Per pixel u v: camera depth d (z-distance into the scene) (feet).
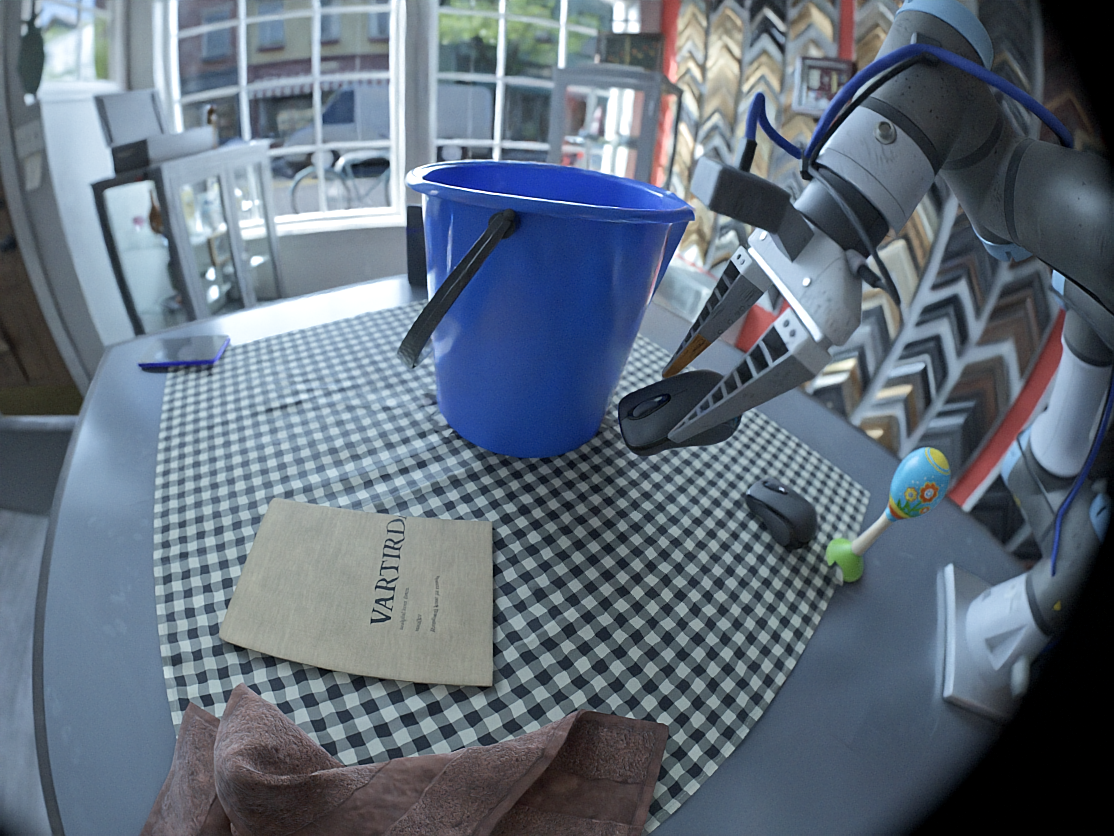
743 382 0.570
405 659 0.709
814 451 1.225
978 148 0.199
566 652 0.729
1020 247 0.196
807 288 0.461
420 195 6.889
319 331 1.999
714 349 1.943
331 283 7.474
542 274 0.911
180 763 0.357
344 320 2.106
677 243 1.076
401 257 7.513
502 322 1.022
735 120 4.808
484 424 1.266
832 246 0.430
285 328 2.022
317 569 0.900
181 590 0.773
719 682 0.581
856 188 0.383
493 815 0.372
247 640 0.691
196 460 1.191
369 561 0.939
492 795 0.409
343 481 1.191
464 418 1.318
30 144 2.560
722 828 0.241
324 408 1.490
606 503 1.126
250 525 1.004
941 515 0.736
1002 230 0.214
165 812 0.240
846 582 0.702
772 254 0.587
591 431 1.323
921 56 0.197
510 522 1.080
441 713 0.604
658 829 0.294
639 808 0.348
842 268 0.406
